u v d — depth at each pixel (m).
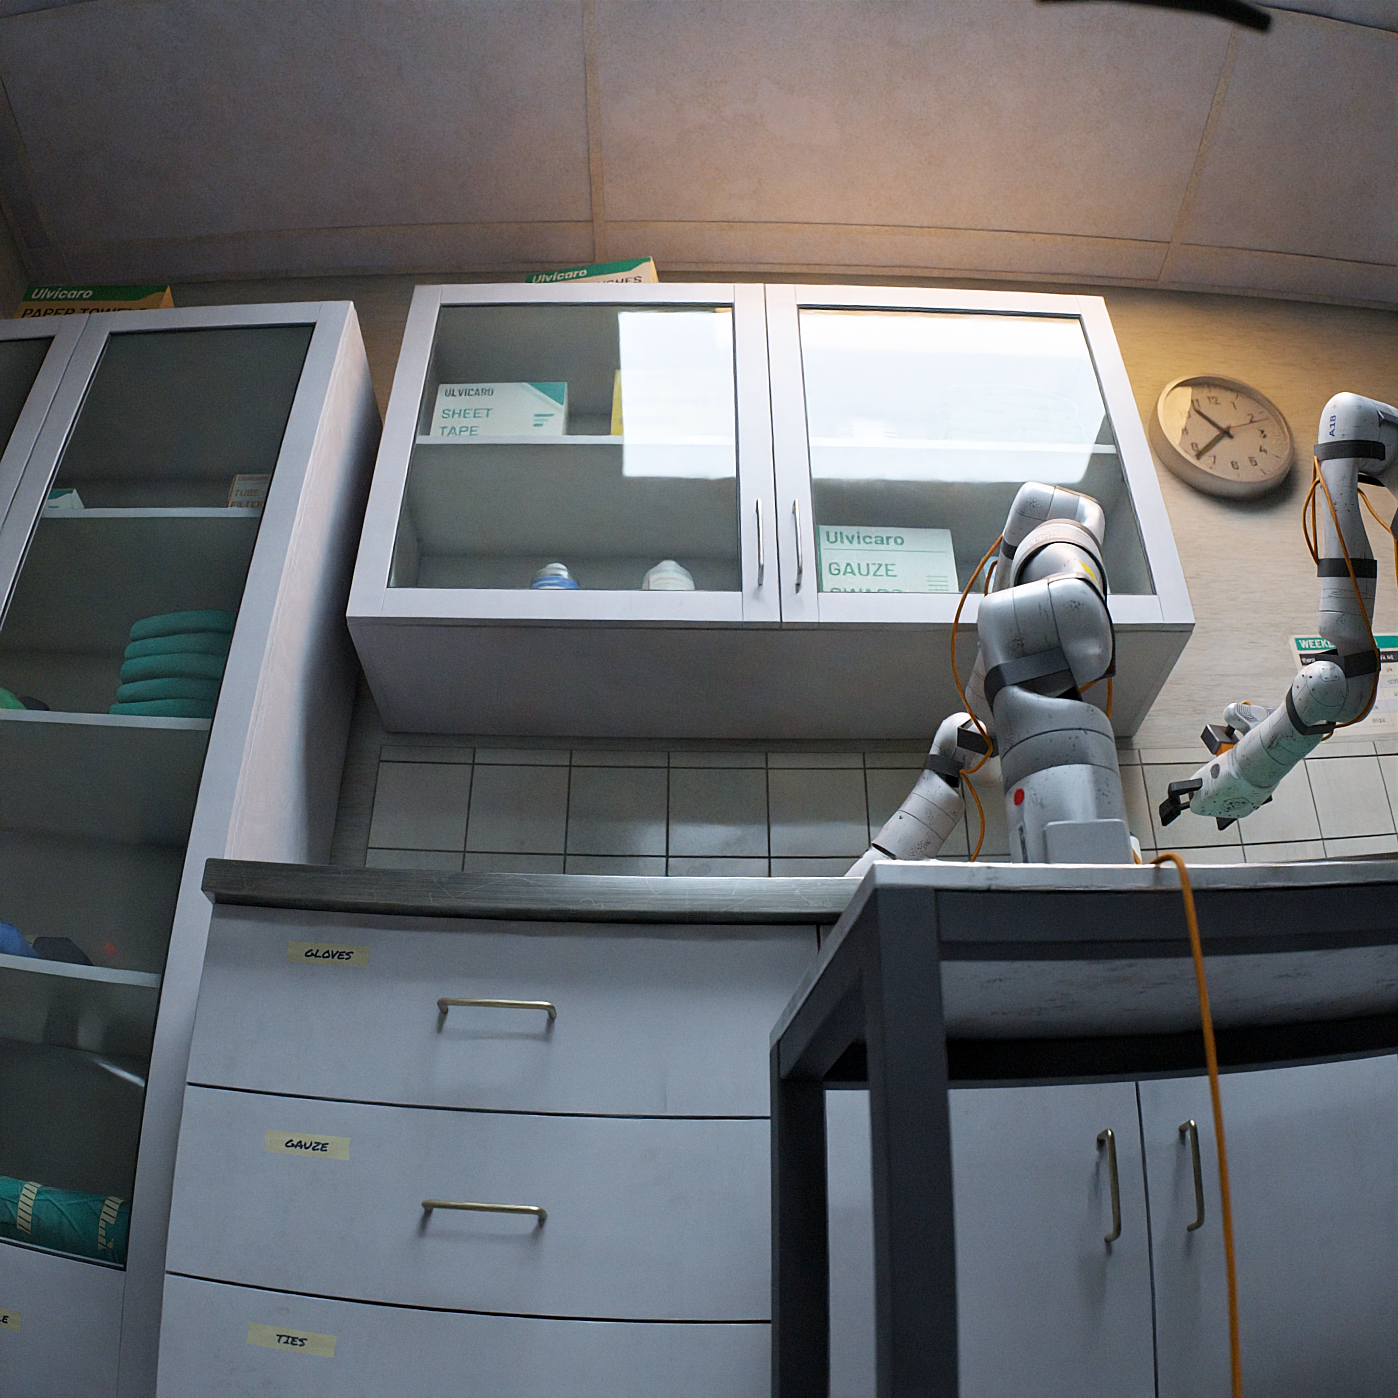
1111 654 1.022
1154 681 1.876
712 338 2.107
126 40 2.202
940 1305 0.576
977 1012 0.920
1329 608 1.394
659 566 1.830
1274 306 2.655
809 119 2.381
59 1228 1.164
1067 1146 1.073
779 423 1.983
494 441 1.975
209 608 1.660
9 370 1.949
